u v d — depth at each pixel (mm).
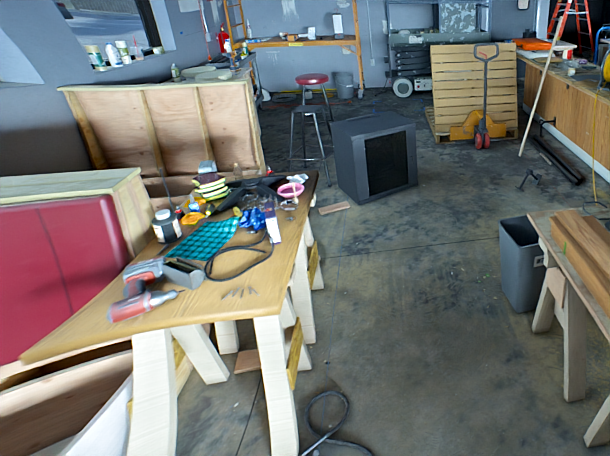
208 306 1334
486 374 2003
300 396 1884
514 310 2396
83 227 1517
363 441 1695
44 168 2858
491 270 2723
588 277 1460
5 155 2699
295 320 1798
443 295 2510
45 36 2999
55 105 2964
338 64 7200
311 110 3721
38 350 1243
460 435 1720
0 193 1523
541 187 3813
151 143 3194
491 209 3444
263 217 1796
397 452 1654
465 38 6649
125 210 1596
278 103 6474
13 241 1498
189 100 3222
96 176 1626
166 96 3177
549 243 1727
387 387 1936
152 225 1765
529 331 2252
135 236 1645
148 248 1627
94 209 1506
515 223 2449
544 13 7547
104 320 1298
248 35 6760
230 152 3436
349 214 3384
